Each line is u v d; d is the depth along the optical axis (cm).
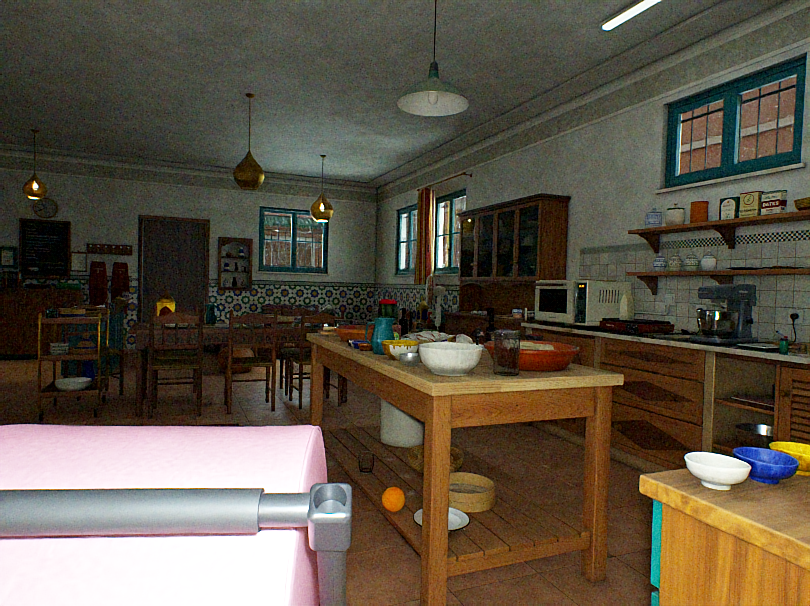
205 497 39.1
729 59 364.5
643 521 277.3
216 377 656.9
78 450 52.3
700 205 365.4
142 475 48.7
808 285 317.4
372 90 503.6
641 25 369.6
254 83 494.7
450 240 738.1
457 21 369.7
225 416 468.3
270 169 866.4
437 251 778.3
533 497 252.2
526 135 571.8
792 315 321.9
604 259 465.7
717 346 300.2
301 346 499.3
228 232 892.7
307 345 502.5
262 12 365.1
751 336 324.8
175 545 42.9
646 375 348.6
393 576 218.0
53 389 467.0
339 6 354.2
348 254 974.3
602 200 469.4
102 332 563.5
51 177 794.6
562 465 361.5
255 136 673.5
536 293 463.2
